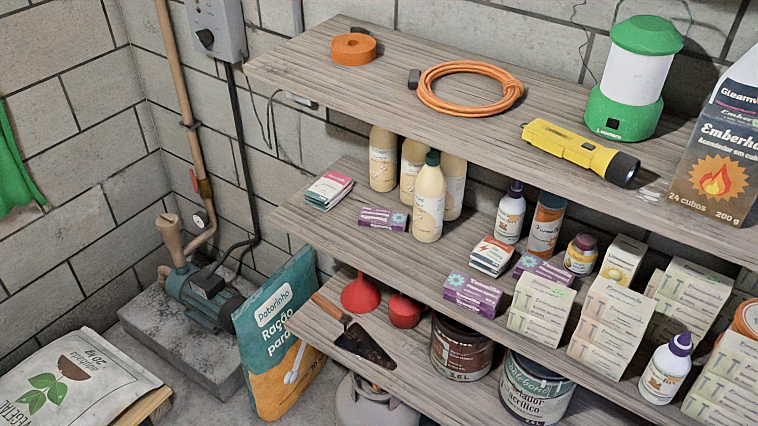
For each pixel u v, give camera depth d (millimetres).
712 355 909
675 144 910
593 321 981
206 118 1832
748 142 699
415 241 1291
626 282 1135
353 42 1131
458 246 1280
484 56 1135
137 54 1861
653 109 882
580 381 1041
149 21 1725
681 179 775
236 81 1640
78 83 1760
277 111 1607
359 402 1746
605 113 897
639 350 1076
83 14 1691
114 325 2257
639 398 1001
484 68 1059
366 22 1254
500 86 1046
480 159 897
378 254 1260
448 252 1266
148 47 1803
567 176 847
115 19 1780
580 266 1191
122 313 2149
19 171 1660
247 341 1677
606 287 952
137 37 1808
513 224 1242
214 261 2352
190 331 2089
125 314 2145
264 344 1728
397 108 987
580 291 1183
